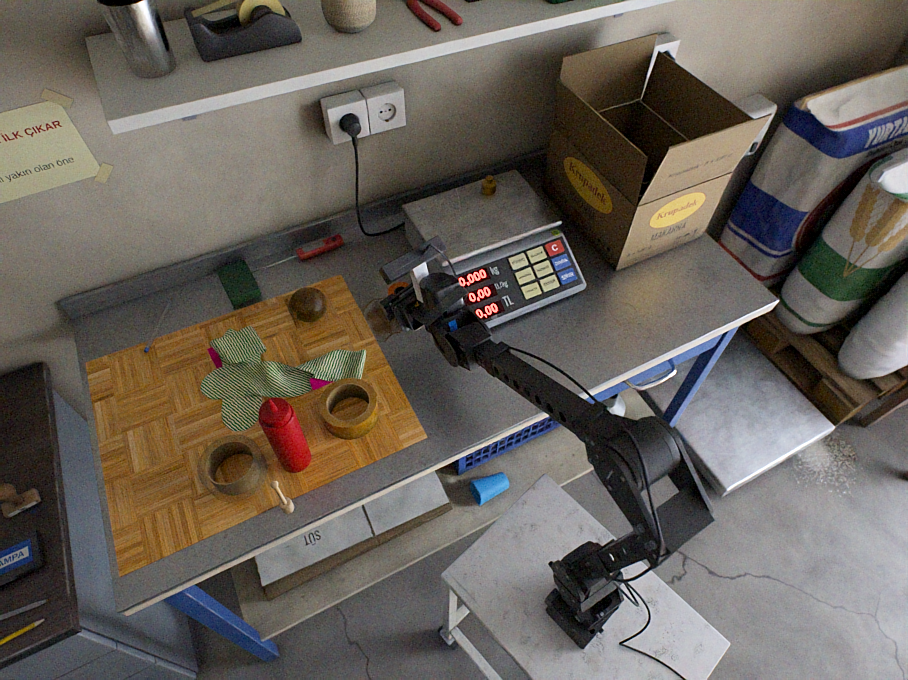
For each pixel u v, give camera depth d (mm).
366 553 1575
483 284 1215
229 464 1031
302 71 839
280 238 1324
